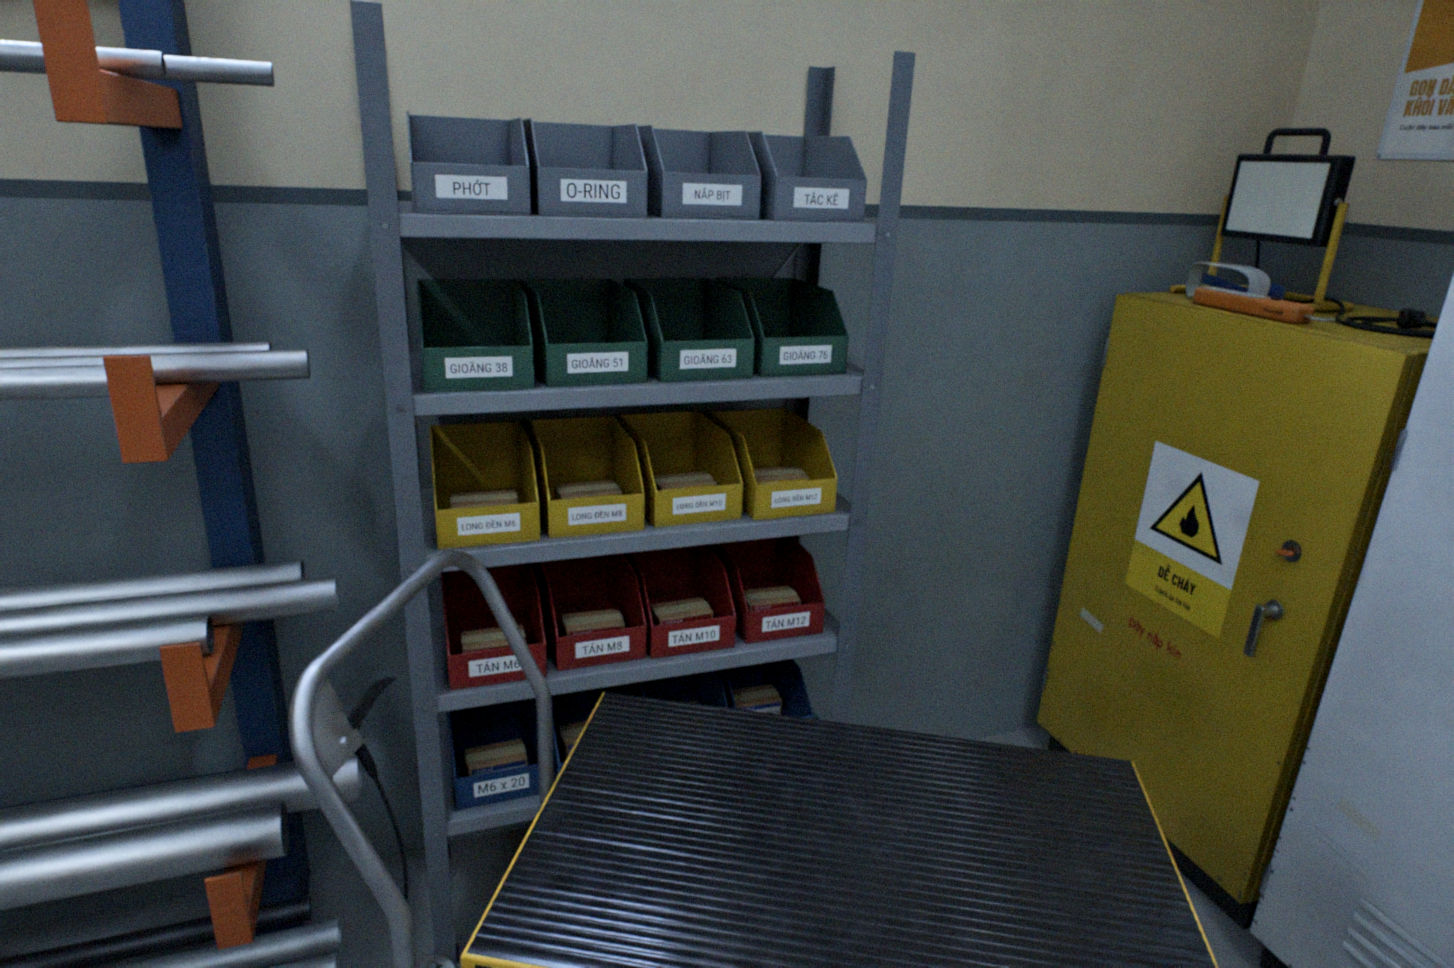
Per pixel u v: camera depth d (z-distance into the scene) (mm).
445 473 1531
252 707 1505
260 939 1438
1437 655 1276
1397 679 1331
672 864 960
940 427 1911
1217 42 1824
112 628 1143
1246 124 1915
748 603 1631
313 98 1336
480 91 1407
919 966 851
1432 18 1675
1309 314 1530
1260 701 1600
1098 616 1969
